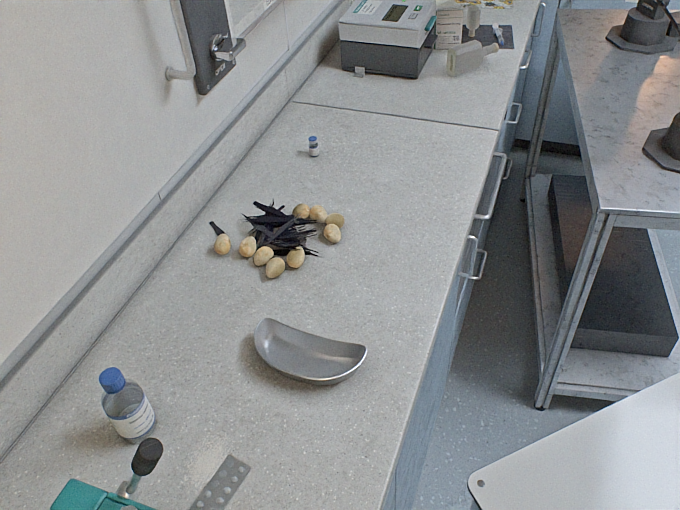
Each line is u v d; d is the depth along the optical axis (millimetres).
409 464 1312
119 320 1118
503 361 2069
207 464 898
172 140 699
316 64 1802
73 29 525
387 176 1390
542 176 2561
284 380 999
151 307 1137
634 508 839
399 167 1412
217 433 935
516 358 2075
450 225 1254
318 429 930
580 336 1866
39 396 976
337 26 1902
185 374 1020
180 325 1100
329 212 1308
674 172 1401
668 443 905
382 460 887
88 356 1061
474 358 2085
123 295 1133
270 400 973
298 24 1564
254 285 1162
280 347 1046
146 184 670
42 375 973
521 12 2002
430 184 1358
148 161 665
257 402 972
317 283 1156
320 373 1001
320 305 1115
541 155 2922
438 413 1939
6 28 462
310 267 1189
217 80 743
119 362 1047
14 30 469
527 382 2003
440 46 1834
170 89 676
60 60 518
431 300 1107
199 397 985
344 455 896
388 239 1234
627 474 874
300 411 955
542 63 2574
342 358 1019
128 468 902
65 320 997
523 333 2151
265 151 1495
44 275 552
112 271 1088
